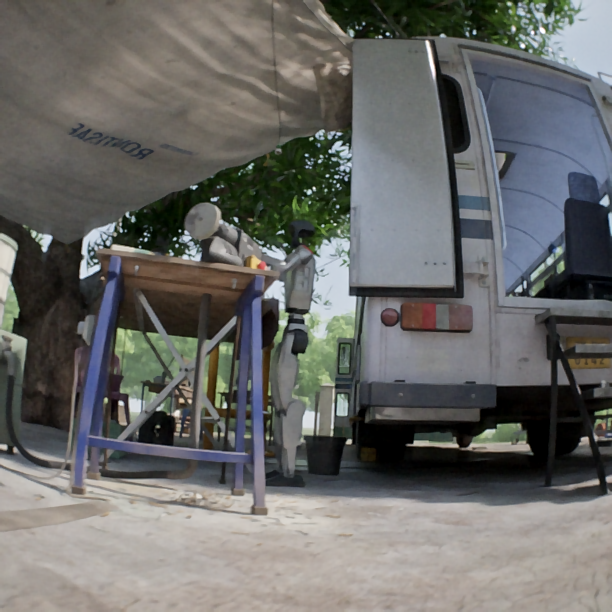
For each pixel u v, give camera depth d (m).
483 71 3.078
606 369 2.140
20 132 2.451
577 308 2.229
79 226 4.077
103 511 1.026
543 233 5.352
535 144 3.902
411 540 1.027
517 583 0.584
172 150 3.169
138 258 1.524
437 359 2.261
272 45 2.477
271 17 2.229
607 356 1.907
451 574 0.710
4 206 3.736
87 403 1.281
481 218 2.414
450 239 2.303
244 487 1.933
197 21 2.046
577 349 1.797
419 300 2.340
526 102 3.326
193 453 1.326
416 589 0.642
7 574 0.411
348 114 2.935
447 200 2.356
